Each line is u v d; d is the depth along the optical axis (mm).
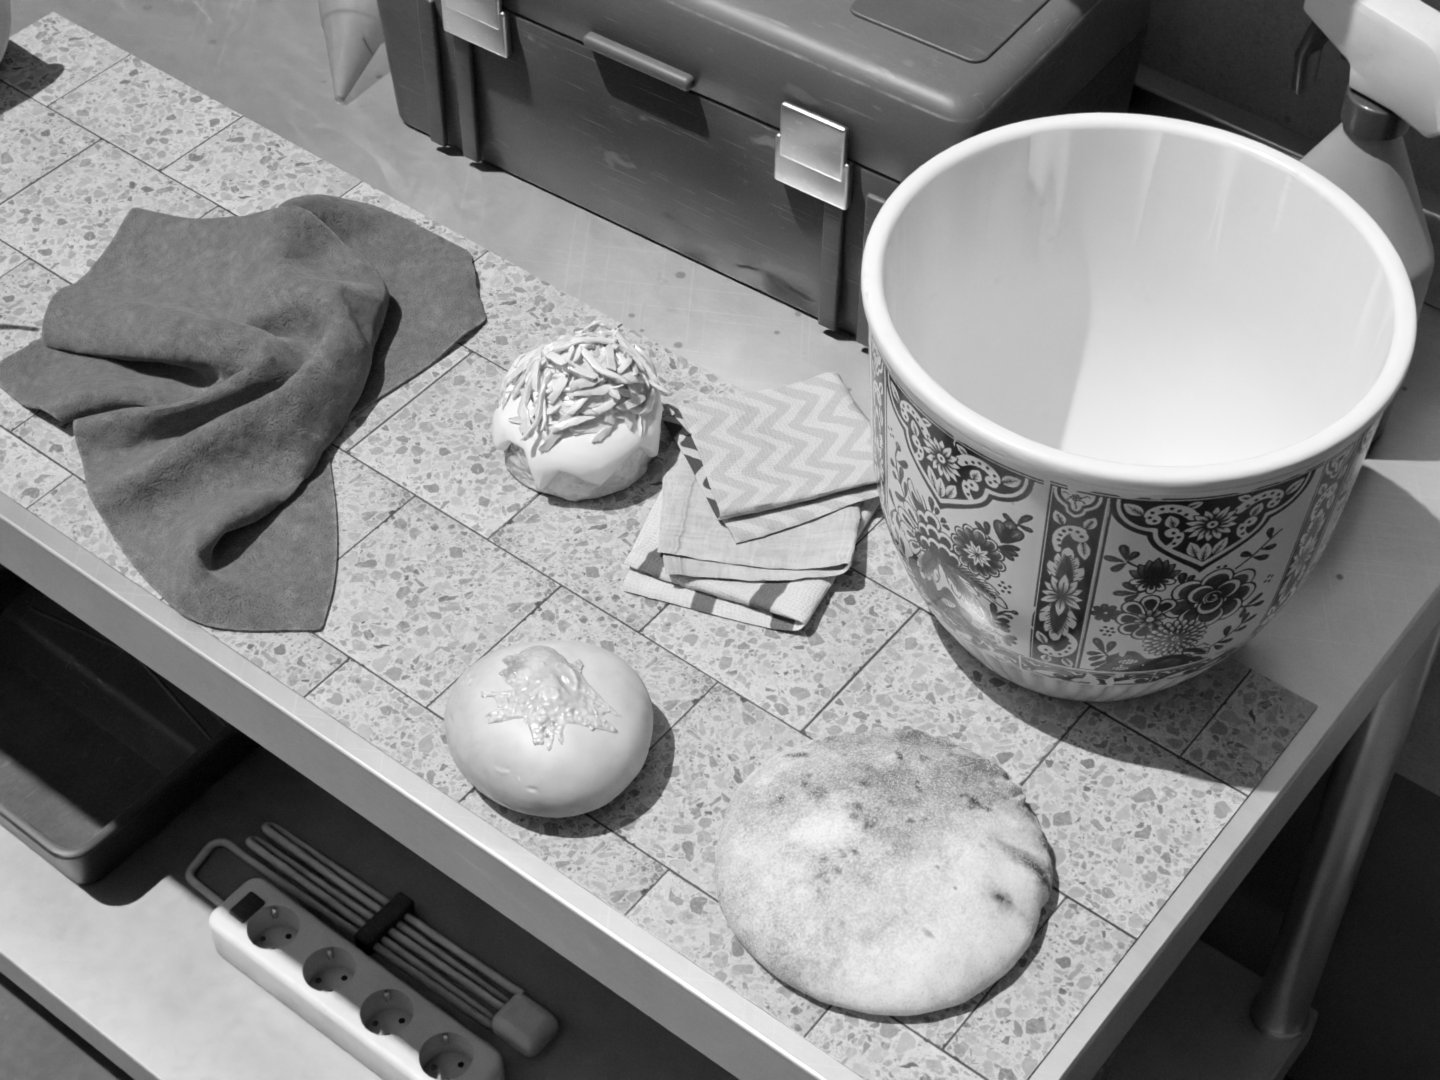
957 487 1011
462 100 1369
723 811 1089
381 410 1263
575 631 1161
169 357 1254
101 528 1203
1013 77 1183
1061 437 1217
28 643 1981
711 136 1268
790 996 1023
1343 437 972
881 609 1173
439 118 1392
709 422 1251
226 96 1447
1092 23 1233
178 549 1172
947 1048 1007
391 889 1845
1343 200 1073
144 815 1840
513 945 1812
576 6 1267
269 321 1267
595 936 1053
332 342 1243
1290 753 1118
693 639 1158
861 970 1007
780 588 1170
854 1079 998
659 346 1300
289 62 1471
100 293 1304
